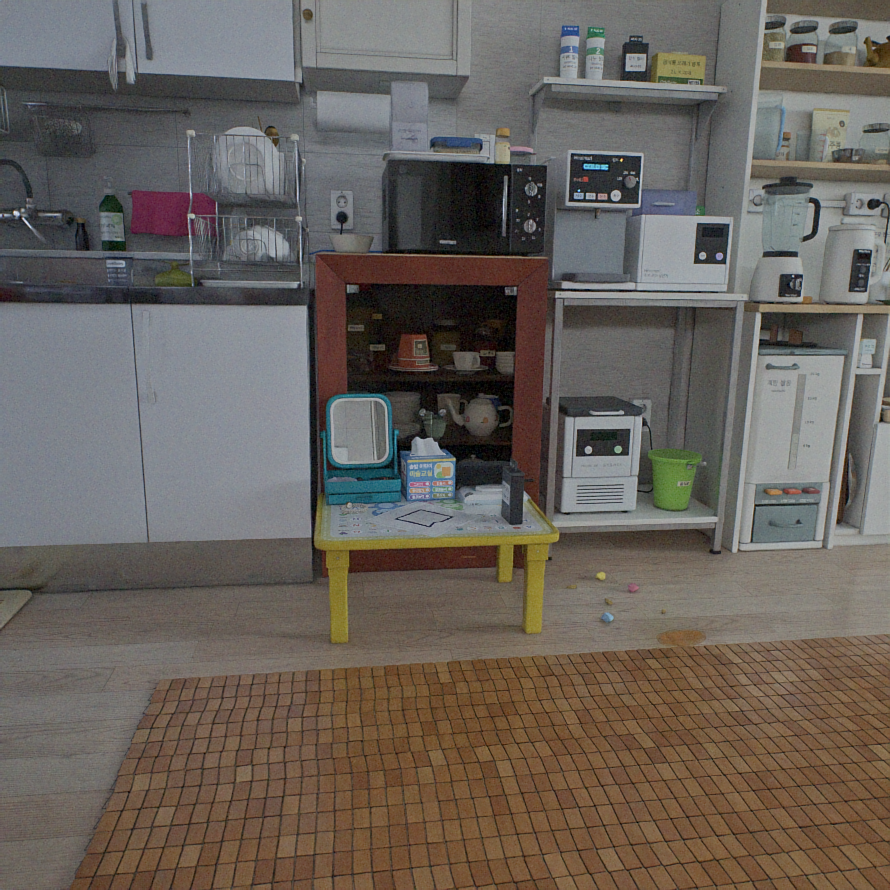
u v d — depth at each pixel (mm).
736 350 2381
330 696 1615
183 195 2410
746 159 2415
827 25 2609
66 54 2076
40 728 1494
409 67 2200
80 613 2007
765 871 1150
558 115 2578
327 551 1800
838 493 2548
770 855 1188
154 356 1973
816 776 1375
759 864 1164
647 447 2884
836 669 1763
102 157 2406
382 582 2246
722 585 2264
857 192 2753
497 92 2535
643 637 1921
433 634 1919
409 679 1689
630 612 2067
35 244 2433
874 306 2400
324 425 2179
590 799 1304
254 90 2297
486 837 1213
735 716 1564
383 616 2018
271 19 2127
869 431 2532
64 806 1275
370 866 1147
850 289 2435
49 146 2378
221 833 1211
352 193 2533
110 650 1811
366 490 2069
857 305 2396
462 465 2144
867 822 1259
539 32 2513
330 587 1827
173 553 2160
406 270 2127
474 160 2122
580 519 2449
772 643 1888
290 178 2496
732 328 2379
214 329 1979
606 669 1747
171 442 2026
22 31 2050
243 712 1550
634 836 1218
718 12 2578
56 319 1921
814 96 2656
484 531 1867
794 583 2288
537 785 1339
